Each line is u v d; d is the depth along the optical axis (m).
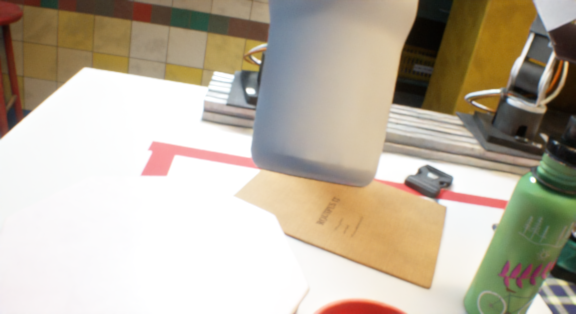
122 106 0.849
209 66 1.929
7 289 0.341
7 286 0.344
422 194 0.771
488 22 1.967
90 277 0.374
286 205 0.660
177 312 0.363
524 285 0.479
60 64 1.893
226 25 1.861
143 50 1.888
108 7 1.806
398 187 0.779
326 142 0.252
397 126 0.910
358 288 0.541
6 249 0.378
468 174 0.878
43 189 0.584
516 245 0.471
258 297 0.396
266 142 0.264
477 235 0.691
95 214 0.448
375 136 0.266
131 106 0.857
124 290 0.371
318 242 0.599
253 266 0.430
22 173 0.604
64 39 1.850
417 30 3.977
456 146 0.896
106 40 1.862
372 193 0.736
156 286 0.383
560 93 4.283
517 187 0.477
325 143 0.252
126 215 0.457
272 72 0.268
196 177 0.687
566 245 0.617
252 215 0.501
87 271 0.379
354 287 0.541
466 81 2.079
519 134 0.954
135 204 0.476
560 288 0.601
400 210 0.706
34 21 1.811
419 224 0.681
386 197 0.733
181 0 1.810
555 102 4.321
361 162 0.260
